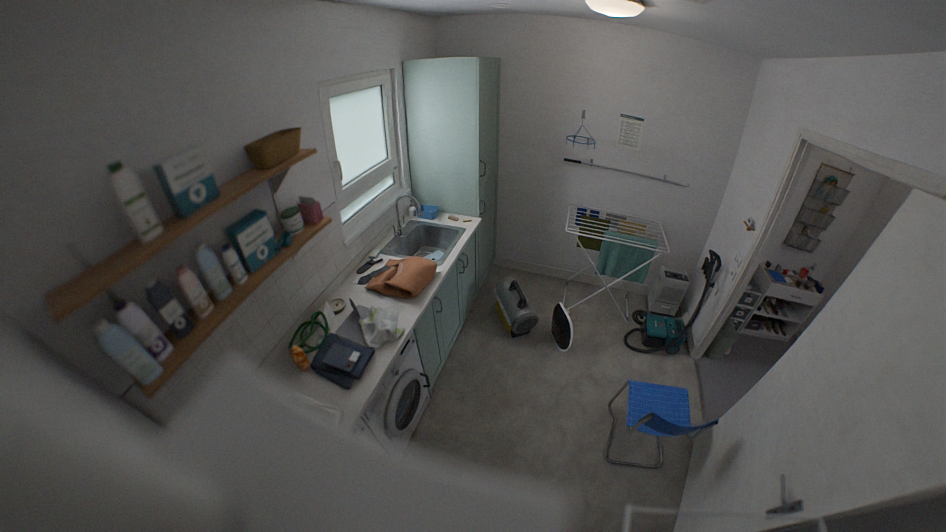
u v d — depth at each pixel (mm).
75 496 58
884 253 623
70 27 334
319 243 1647
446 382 2379
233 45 780
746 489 929
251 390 248
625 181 2573
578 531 1414
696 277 2730
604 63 2025
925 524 344
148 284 623
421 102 2109
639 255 2464
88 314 509
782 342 2444
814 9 540
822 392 754
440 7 1705
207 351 966
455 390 2322
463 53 2305
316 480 190
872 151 720
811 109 1071
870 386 548
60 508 52
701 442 1664
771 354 2342
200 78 712
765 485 826
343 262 1905
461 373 2452
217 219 964
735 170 2047
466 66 1858
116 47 439
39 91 321
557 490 1659
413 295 1773
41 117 339
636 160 2424
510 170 2876
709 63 1694
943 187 458
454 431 2038
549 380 2390
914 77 518
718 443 1423
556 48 2071
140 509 82
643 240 2383
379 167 2122
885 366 518
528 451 1909
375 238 2214
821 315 917
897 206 1368
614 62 1991
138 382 590
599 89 2173
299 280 1531
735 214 2035
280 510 163
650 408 1684
